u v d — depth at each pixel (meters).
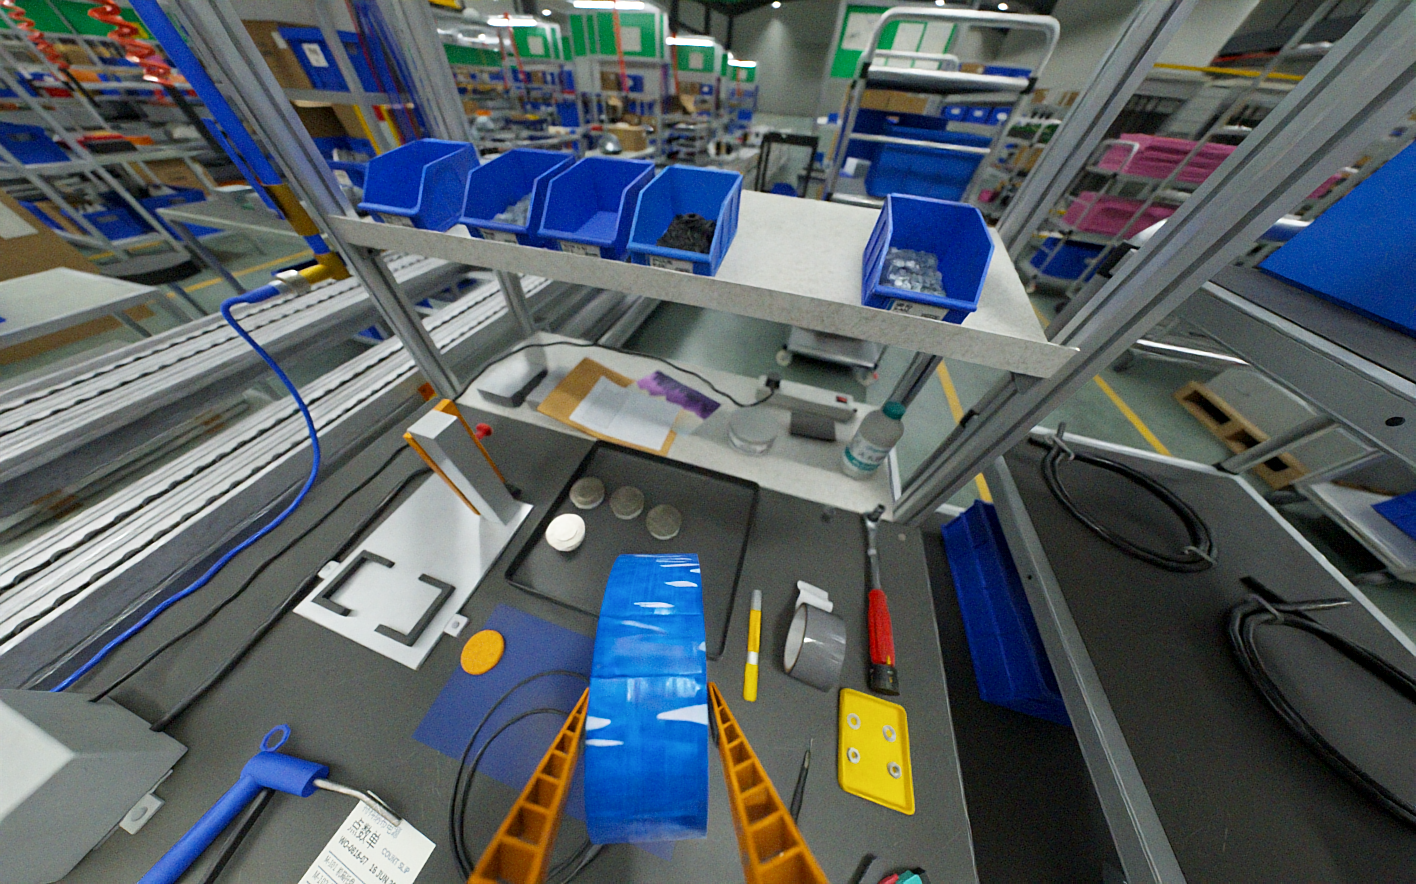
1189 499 0.565
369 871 0.298
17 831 0.251
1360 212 0.334
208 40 0.342
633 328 2.065
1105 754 0.332
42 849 0.264
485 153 1.421
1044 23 0.996
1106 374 2.426
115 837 0.299
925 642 0.464
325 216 0.471
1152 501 0.558
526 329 0.920
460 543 0.514
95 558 0.497
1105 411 2.108
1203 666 0.386
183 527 0.523
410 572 0.479
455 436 0.401
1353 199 0.341
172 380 0.799
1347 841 0.290
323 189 0.454
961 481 0.484
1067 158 0.421
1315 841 0.289
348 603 0.445
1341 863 0.280
